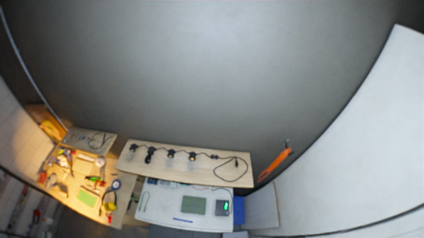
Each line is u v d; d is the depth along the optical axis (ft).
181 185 3.927
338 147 1.769
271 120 2.115
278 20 1.019
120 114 2.253
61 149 3.634
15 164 1.863
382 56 0.798
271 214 3.518
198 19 1.111
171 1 0.961
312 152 2.485
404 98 0.577
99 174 3.418
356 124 1.411
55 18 0.782
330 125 2.049
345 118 1.653
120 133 2.732
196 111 2.097
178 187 3.871
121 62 1.476
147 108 2.107
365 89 1.208
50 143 3.775
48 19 0.744
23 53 0.941
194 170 2.508
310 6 0.815
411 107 0.488
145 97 1.932
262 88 1.686
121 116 2.294
